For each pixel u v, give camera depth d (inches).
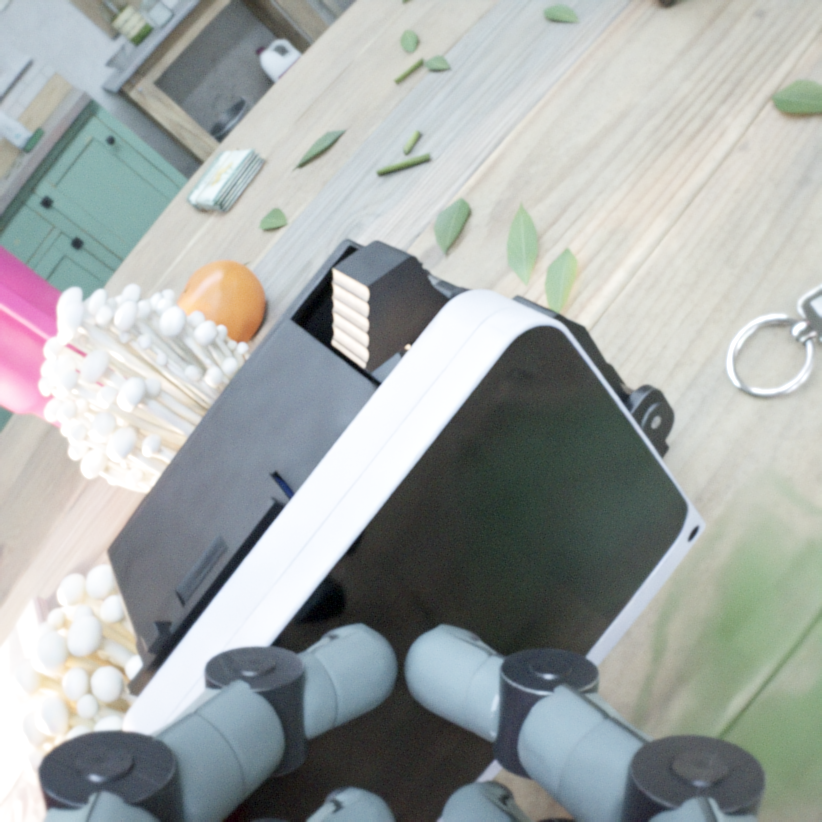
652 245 11.15
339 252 8.29
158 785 2.81
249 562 5.83
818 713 6.37
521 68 16.43
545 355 5.55
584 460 6.37
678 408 9.41
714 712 7.14
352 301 6.14
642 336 10.38
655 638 8.06
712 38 12.62
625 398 8.12
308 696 4.16
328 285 8.46
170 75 106.79
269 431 7.35
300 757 4.10
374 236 16.50
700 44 12.76
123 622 10.49
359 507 5.34
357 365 9.16
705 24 12.97
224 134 105.38
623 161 12.50
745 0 12.55
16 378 15.87
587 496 6.64
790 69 10.99
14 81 94.46
